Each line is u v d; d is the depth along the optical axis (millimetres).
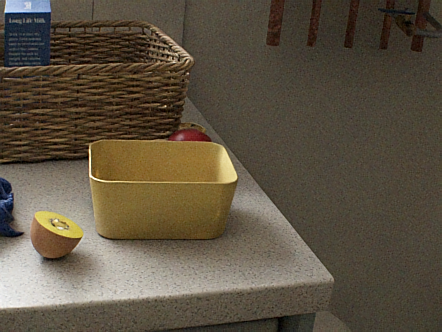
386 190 1483
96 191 705
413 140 1449
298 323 757
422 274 1630
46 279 656
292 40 1260
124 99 880
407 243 1570
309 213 1442
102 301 637
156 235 740
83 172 873
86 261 692
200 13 1182
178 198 721
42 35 898
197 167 822
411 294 1647
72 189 828
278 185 1388
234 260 726
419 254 1598
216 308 680
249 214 821
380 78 1356
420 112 1423
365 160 1430
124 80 865
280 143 1347
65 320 630
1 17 1063
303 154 1375
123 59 1090
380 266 1573
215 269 707
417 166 1482
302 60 1285
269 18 1162
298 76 1297
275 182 1382
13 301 617
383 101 1382
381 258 1563
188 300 665
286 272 716
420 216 1547
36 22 888
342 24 1278
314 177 1407
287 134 1344
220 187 723
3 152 855
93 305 633
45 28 895
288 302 707
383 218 1514
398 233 1547
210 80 1243
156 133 924
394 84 1373
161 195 715
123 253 714
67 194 815
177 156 813
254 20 1219
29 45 899
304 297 711
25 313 613
